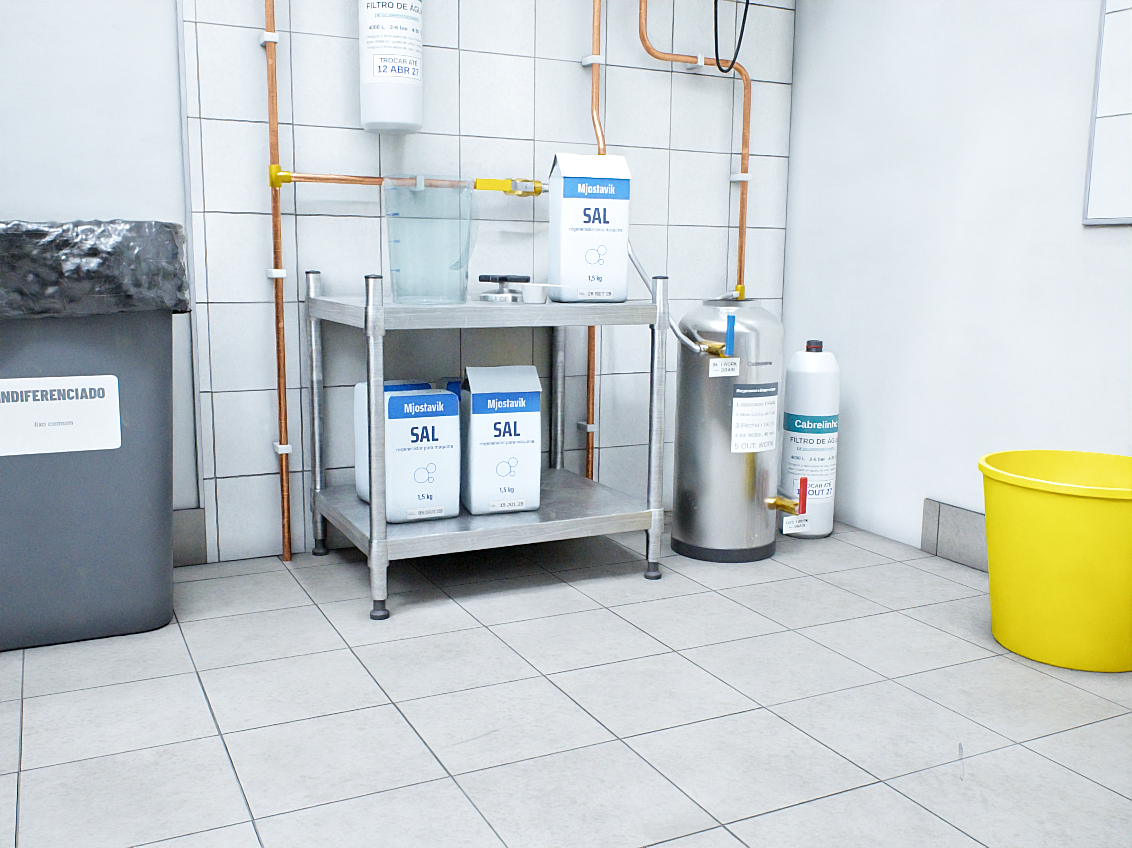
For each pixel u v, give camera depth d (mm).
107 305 1348
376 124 1732
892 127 1968
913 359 1956
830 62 2109
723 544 1859
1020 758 1140
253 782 1069
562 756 1132
